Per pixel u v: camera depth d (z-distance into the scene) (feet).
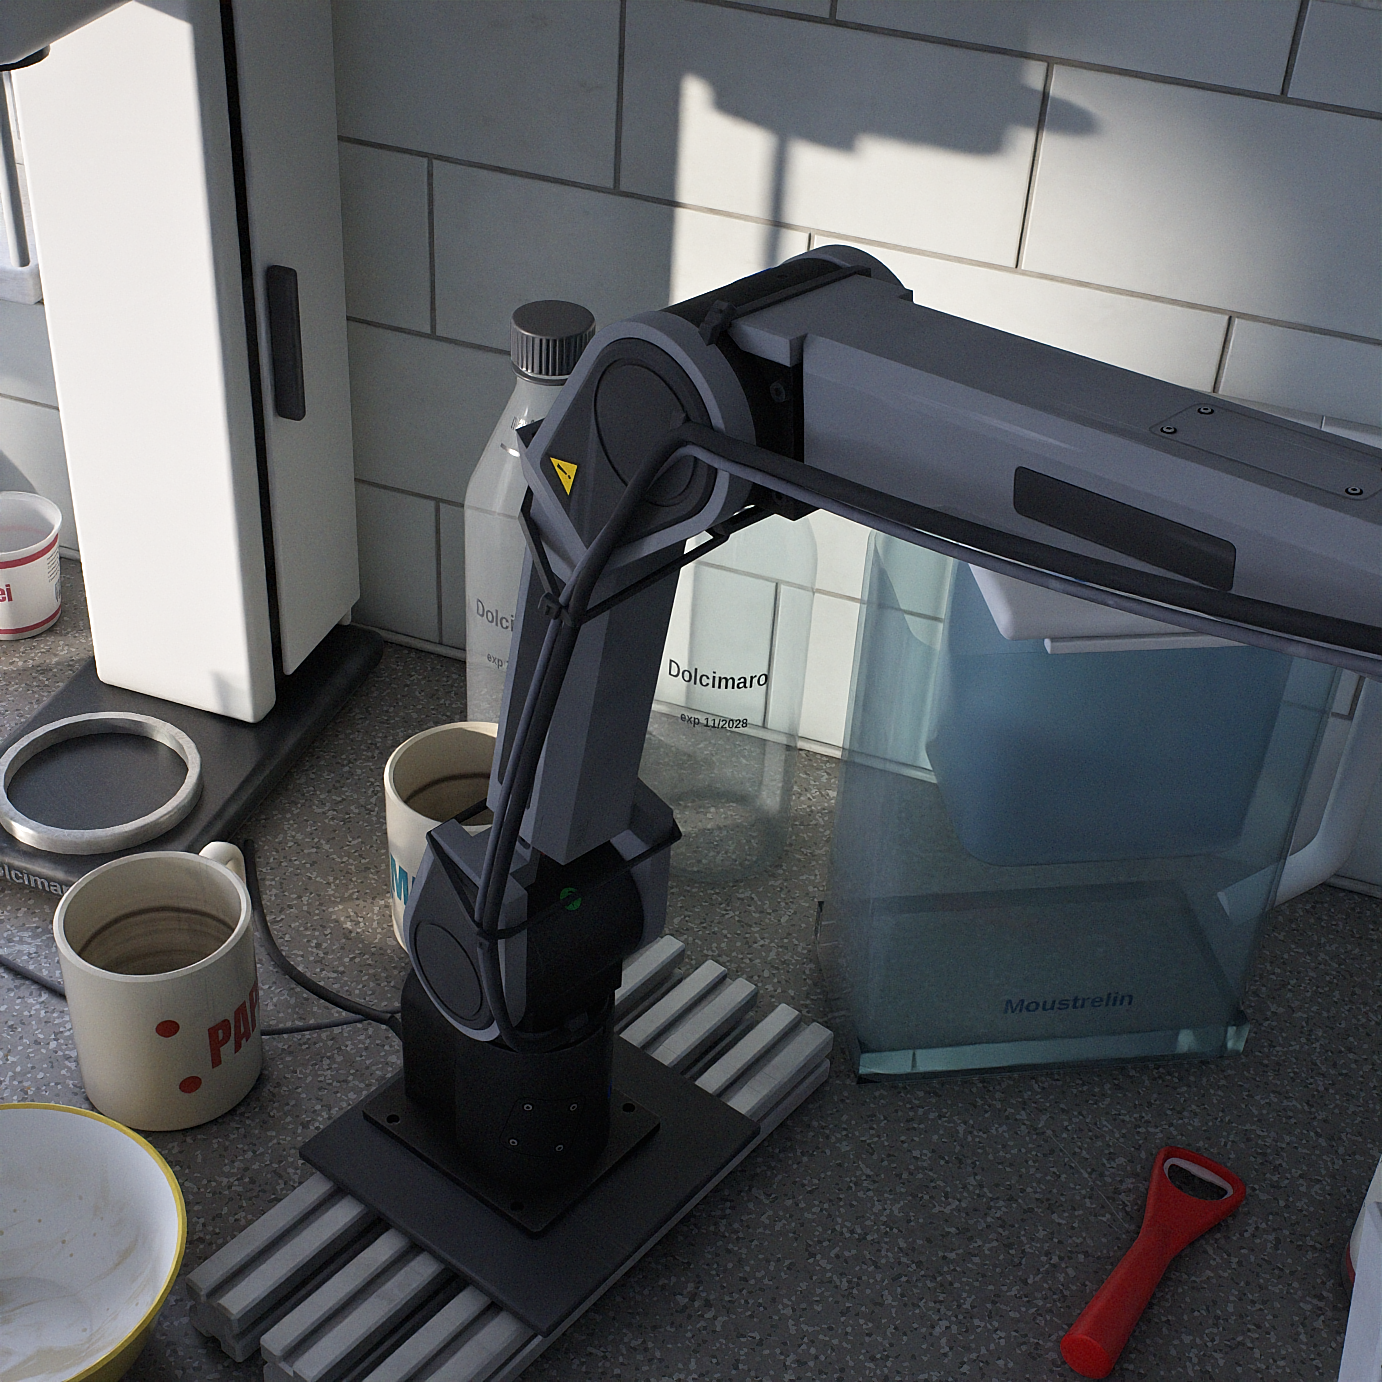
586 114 3.244
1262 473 1.491
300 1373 2.553
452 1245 2.693
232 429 3.255
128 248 3.118
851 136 3.117
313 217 3.289
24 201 4.007
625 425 1.852
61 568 4.117
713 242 3.293
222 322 3.144
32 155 3.083
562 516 1.991
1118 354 3.166
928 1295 2.820
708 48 3.116
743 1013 3.128
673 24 3.114
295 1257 2.688
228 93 3.302
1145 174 2.998
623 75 3.191
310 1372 2.550
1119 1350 2.707
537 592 2.173
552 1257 2.687
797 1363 2.721
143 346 3.213
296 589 3.560
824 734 3.767
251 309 3.347
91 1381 2.432
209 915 3.037
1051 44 2.940
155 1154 2.670
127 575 3.499
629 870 2.591
